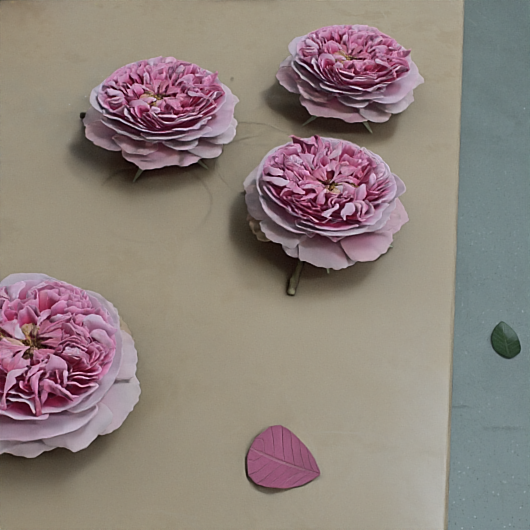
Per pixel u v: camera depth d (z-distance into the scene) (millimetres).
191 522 354
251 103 565
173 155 491
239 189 504
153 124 497
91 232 469
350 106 538
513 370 1343
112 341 370
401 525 361
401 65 550
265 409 396
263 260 464
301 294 449
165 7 643
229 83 579
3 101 546
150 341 419
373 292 454
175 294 442
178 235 473
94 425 358
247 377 408
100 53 593
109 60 588
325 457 381
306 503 364
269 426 390
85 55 590
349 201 448
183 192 498
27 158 509
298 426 391
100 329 369
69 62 582
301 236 448
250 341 424
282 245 449
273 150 478
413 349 428
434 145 548
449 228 494
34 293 383
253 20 640
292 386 407
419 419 399
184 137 485
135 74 507
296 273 452
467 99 1862
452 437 1246
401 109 536
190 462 374
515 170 1699
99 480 365
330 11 658
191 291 444
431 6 675
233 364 413
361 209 438
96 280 445
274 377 410
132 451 376
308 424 392
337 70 540
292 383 408
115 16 629
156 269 453
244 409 396
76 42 600
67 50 592
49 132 528
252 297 445
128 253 460
